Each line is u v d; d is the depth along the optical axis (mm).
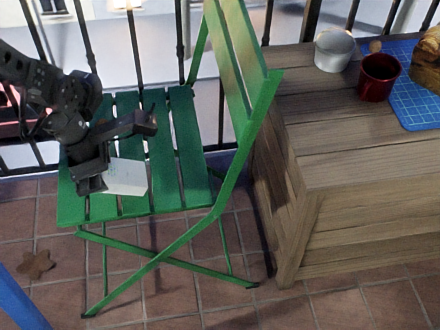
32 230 1451
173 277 1368
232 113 837
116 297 1329
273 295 1342
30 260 1388
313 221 1052
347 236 1153
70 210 961
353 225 1111
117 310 1306
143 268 1117
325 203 1005
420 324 1301
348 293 1350
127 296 1331
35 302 1314
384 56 1057
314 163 969
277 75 696
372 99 1067
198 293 1342
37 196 1528
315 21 1190
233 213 1505
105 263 1290
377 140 1011
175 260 1135
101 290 1340
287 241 1170
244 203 1529
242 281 1307
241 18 796
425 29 1284
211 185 1474
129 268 1383
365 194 1004
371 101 1073
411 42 1210
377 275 1386
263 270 1387
